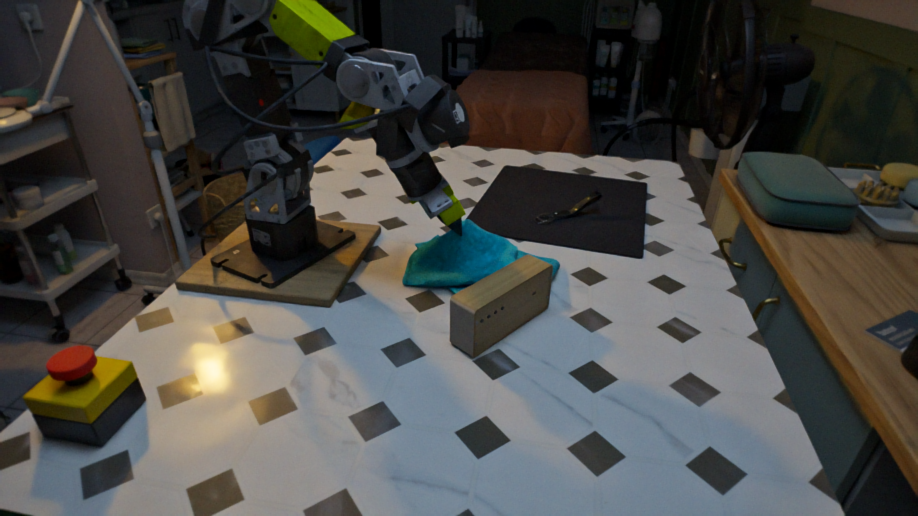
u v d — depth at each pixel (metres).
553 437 0.545
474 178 1.142
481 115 2.597
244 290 0.740
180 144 2.281
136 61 2.087
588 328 0.701
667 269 0.834
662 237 0.926
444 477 0.501
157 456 0.514
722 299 0.765
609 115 4.836
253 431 0.544
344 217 0.970
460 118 0.657
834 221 1.067
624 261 0.853
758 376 0.627
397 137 0.671
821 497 0.488
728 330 0.703
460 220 0.761
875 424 0.676
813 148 1.956
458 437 0.542
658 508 0.477
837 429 0.792
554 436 0.546
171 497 0.476
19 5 1.809
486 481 0.498
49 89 1.513
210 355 0.642
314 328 0.691
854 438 0.749
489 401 0.586
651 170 1.204
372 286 0.778
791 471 0.512
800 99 1.903
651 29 3.826
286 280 0.760
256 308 0.726
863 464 0.747
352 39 0.655
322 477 0.498
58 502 0.469
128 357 0.635
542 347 0.667
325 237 0.854
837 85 1.826
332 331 0.686
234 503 0.473
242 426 0.549
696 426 0.560
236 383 0.602
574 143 2.534
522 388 0.604
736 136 1.464
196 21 0.643
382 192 1.070
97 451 0.517
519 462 0.517
